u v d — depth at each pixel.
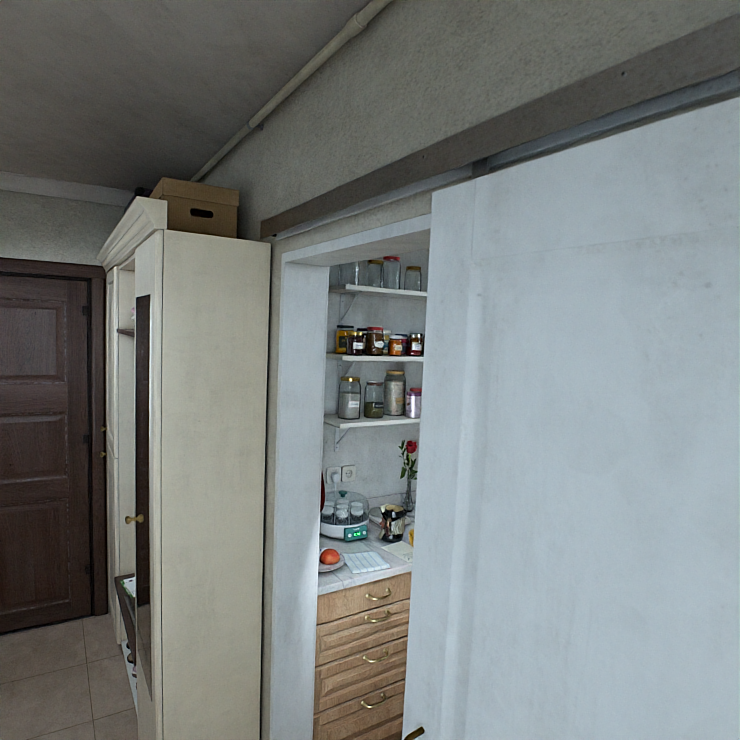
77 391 2.944
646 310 0.571
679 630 0.540
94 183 2.779
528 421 0.717
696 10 0.565
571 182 0.651
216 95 1.648
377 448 2.652
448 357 0.859
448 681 0.869
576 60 0.702
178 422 1.572
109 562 3.026
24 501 2.850
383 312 2.589
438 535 0.885
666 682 0.551
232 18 1.220
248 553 1.738
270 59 1.409
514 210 0.733
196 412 1.598
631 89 0.571
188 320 1.558
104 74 1.522
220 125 1.902
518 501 0.733
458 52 0.909
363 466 2.617
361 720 2.042
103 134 2.029
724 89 0.533
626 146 0.586
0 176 2.596
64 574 2.999
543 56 0.750
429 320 0.901
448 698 0.871
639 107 0.615
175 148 2.174
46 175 2.644
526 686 0.720
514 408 0.739
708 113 0.509
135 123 1.906
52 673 2.555
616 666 0.602
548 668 0.688
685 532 0.535
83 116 1.850
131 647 2.097
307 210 1.310
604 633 0.616
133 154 2.269
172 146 2.150
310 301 1.660
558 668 0.674
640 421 0.578
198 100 1.690
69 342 2.897
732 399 0.497
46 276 2.799
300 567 1.737
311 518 1.742
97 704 2.365
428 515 0.908
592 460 0.631
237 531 1.709
